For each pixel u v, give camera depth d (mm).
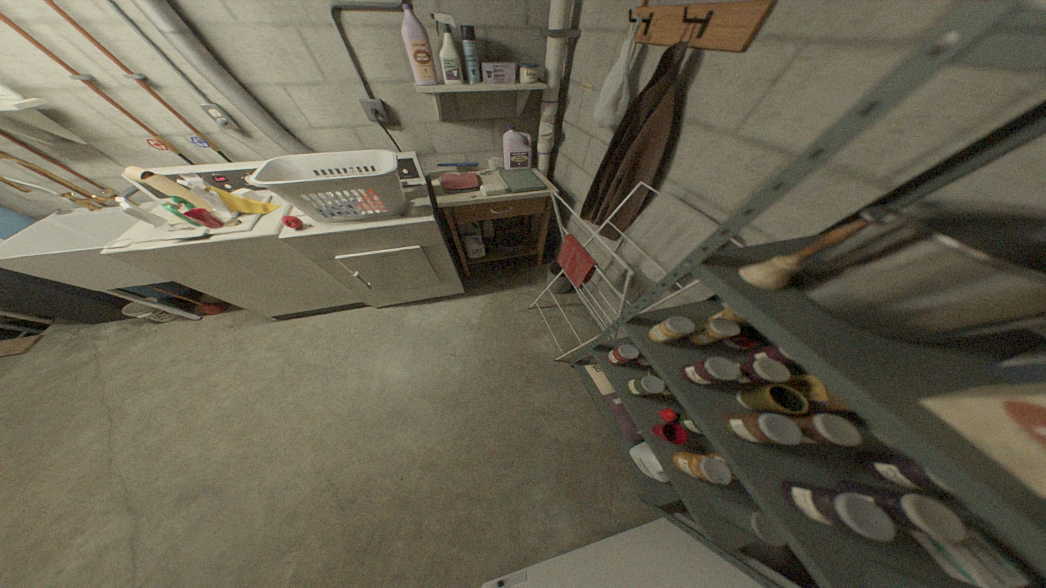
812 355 356
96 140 1145
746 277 451
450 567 1001
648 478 1117
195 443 1282
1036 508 242
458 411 1402
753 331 722
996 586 405
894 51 423
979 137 380
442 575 987
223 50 994
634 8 838
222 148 1281
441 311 1882
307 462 1232
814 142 289
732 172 711
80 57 931
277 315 1727
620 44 933
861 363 344
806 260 494
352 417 1374
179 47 915
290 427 1337
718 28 626
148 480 1177
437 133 1453
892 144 453
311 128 1292
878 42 435
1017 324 288
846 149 504
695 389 663
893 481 506
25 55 900
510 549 1037
